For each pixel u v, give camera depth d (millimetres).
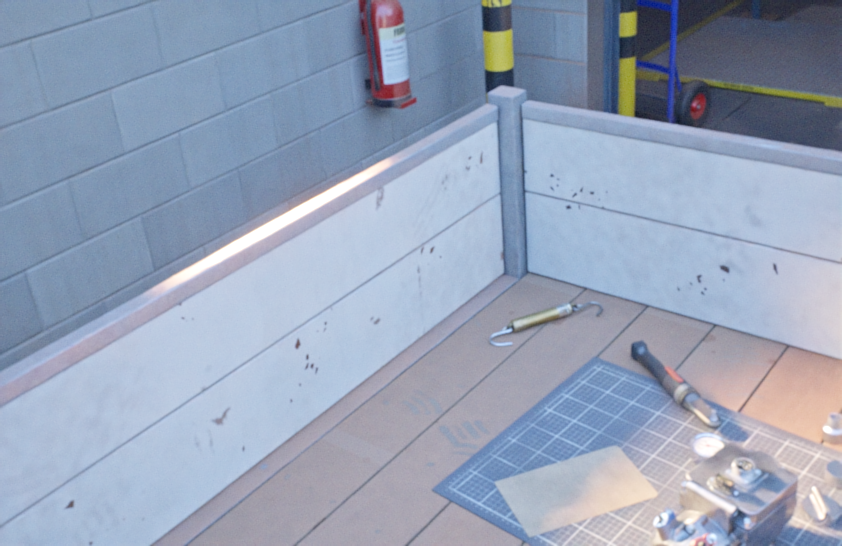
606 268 1969
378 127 3814
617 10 4080
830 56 5520
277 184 3448
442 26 3985
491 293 2041
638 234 1886
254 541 1460
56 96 2686
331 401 1729
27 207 2697
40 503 1286
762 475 1299
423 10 3864
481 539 1428
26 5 2556
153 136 2975
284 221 1534
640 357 1762
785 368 1734
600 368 1773
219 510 1526
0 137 2586
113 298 3001
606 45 4083
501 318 1953
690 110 4754
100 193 2875
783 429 1586
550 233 2019
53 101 2683
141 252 3044
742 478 1294
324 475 1579
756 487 1285
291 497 1539
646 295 1937
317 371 1678
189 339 1426
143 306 1339
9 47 2549
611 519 1439
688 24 6474
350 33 3561
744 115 4977
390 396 1752
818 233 1661
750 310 1807
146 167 2983
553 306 1977
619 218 1898
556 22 3981
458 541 1428
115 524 1397
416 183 1776
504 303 2002
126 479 1394
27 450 1250
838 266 1664
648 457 1552
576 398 1701
